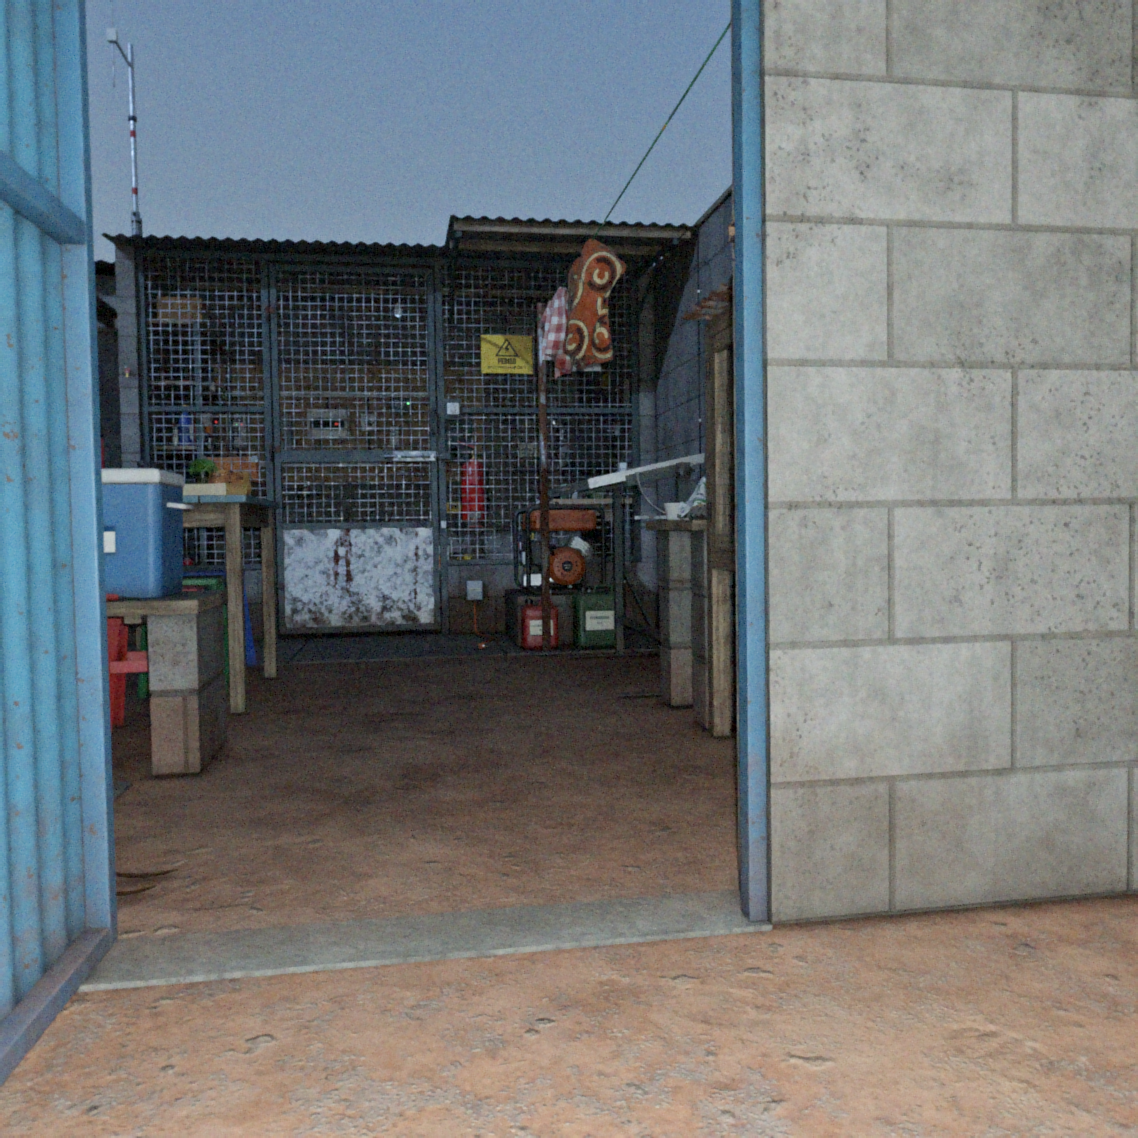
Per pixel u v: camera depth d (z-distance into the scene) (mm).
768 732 1464
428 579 5655
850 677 1474
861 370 1459
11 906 1055
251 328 7267
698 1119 1002
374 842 1913
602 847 1861
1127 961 1345
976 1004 1232
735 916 1502
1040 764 1533
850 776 1479
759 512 1456
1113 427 1533
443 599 5660
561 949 1412
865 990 1273
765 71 1418
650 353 5787
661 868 1741
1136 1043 1134
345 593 5579
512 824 2015
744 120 1431
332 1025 1205
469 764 2537
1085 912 1515
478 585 5609
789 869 1468
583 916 1511
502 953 1399
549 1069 1099
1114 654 1548
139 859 1834
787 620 1453
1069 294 1512
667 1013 1221
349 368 7379
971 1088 1049
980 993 1260
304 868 1771
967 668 1506
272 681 4016
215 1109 1033
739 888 1611
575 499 5921
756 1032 1172
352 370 7383
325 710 3341
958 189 1475
